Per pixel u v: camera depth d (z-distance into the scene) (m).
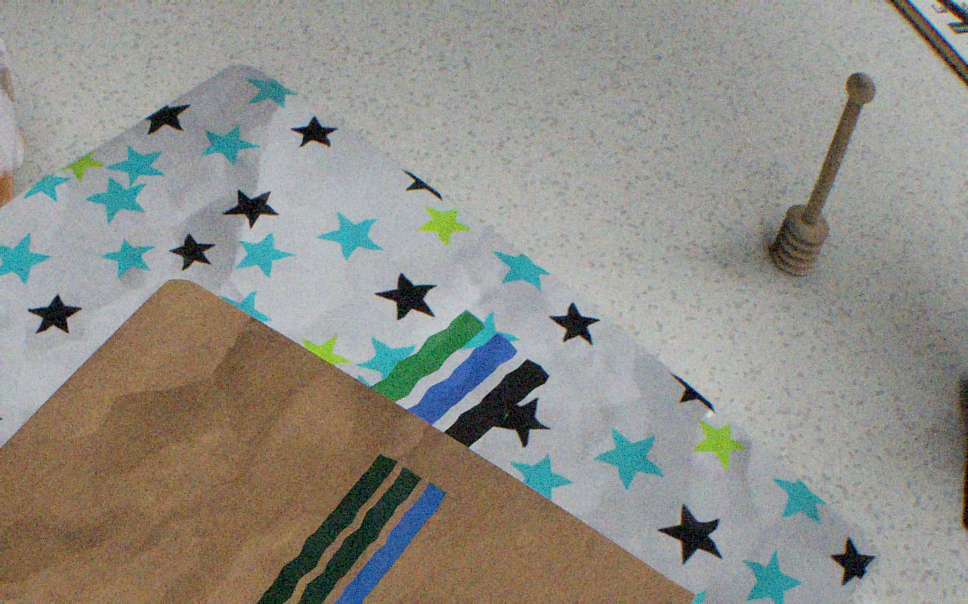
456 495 0.452
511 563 0.440
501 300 0.490
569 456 0.459
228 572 0.443
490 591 0.436
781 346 0.479
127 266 0.504
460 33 0.563
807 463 0.456
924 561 0.436
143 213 0.516
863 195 0.516
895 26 0.574
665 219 0.509
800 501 0.447
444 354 0.480
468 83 0.547
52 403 0.475
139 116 0.543
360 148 0.528
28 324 0.494
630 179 0.519
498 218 0.510
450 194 0.517
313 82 0.549
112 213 0.516
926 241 0.504
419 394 0.472
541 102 0.541
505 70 0.551
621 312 0.488
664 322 0.485
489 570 0.439
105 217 0.515
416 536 0.446
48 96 0.552
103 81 0.555
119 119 0.543
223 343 0.484
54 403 0.475
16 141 0.521
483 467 0.456
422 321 0.487
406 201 0.513
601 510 0.449
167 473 0.461
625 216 0.510
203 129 0.536
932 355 0.477
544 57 0.555
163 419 0.470
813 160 0.526
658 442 0.460
